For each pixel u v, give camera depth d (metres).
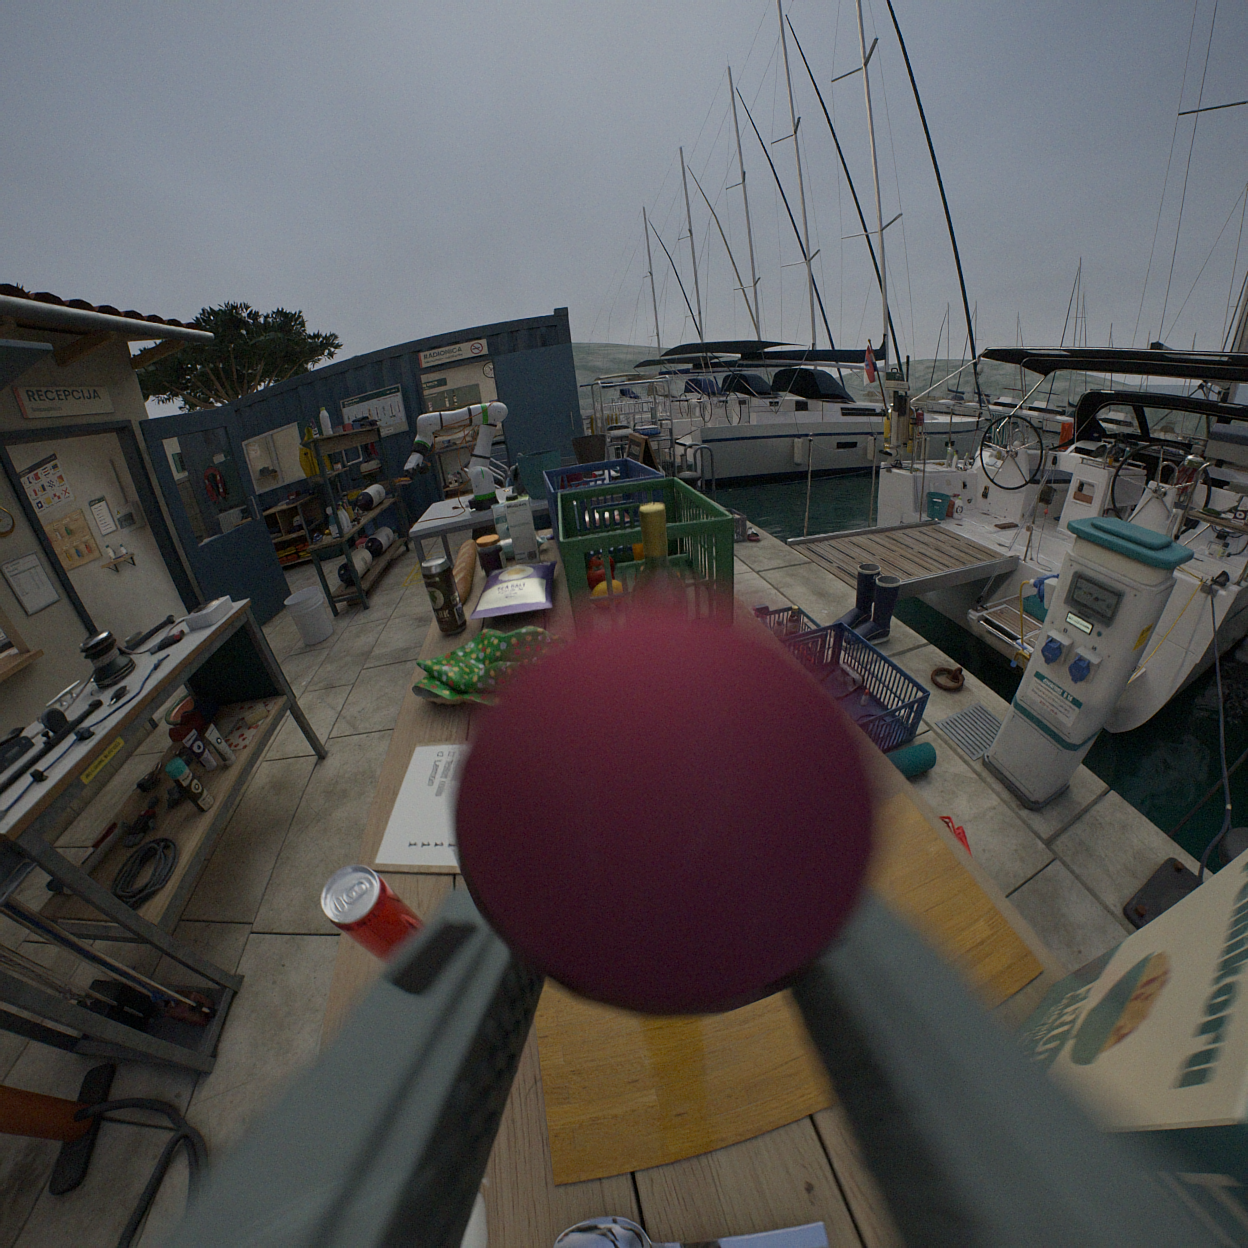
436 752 0.598
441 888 0.404
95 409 1.584
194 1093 0.506
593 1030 0.269
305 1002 0.790
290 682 2.383
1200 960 0.085
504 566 1.199
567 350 4.747
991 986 0.228
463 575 1.122
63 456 1.832
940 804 1.226
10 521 1.092
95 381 1.560
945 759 1.391
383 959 0.269
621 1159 0.176
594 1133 0.194
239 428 4.347
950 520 3.834
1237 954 0.069
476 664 0.787
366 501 3.767
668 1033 0.263
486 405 2.290
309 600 2.712
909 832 0.394
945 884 0.328
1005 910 0.283
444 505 2.923
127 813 0.912
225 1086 0.543
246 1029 0.682
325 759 1.746
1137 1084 0.066
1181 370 2.116
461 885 0.409
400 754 0.603
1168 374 2.355
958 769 1.333
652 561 0.527
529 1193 0.157
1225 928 0.083
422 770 0.566
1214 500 2.363
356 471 5.072
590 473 3.018
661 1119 0.200
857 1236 0.115
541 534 1.514
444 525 2.416
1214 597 1.338
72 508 2.014
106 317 1.239
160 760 1.165
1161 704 1.701
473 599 1.085
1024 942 0.250
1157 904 0.636
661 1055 0.246
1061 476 3.738
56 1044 0.435
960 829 1.016
